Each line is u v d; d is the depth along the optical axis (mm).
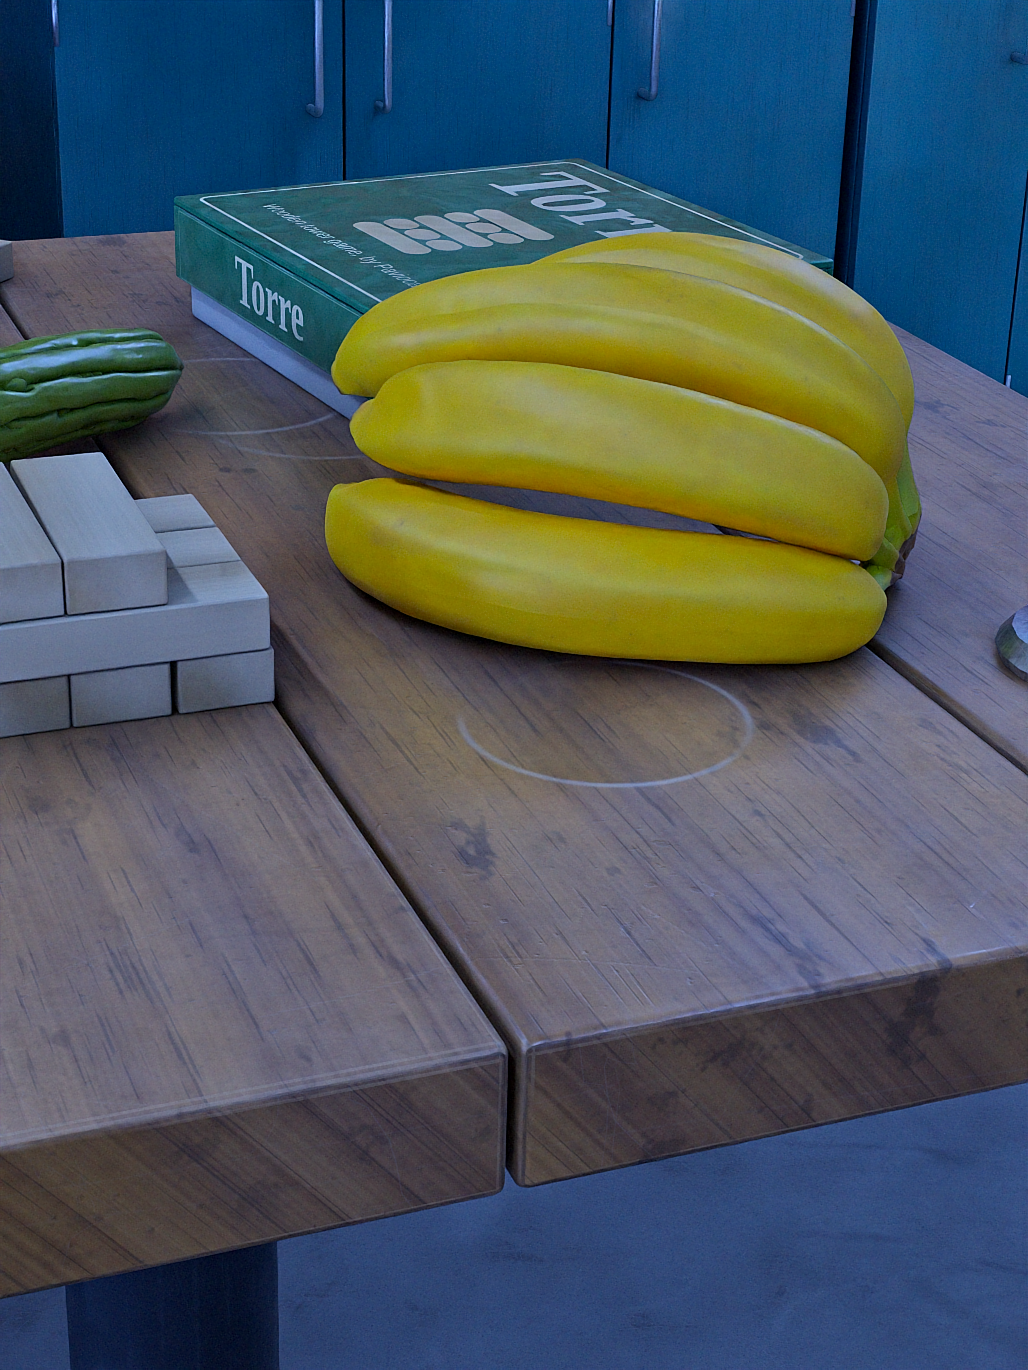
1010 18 3480
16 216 3437
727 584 620
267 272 849
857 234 3532
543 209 912
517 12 3232
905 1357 1983
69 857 539
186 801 565
